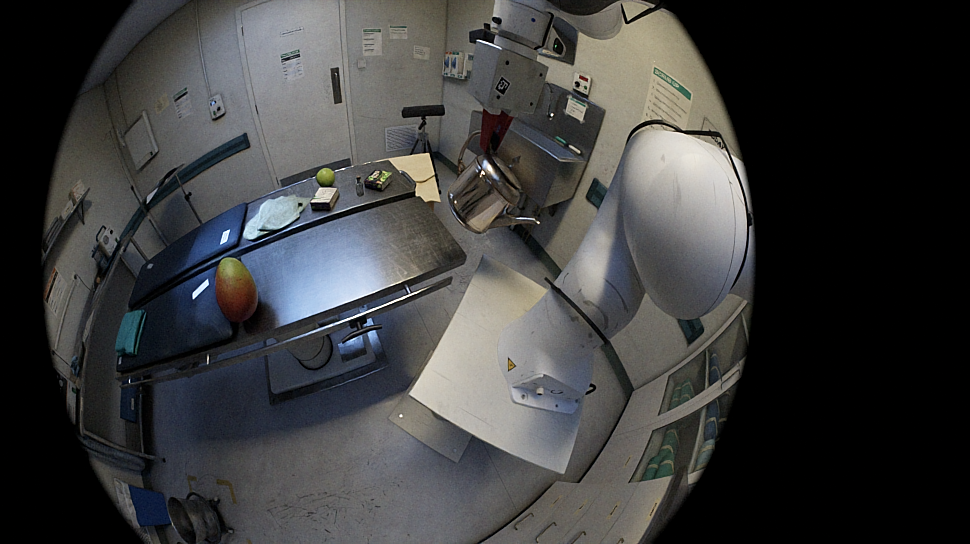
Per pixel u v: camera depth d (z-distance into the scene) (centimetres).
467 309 38.5
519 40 15.2
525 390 27.4
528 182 105.3
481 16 104.1
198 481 45.6
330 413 95.4
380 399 101.7
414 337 124.2
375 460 80.9
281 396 97.2
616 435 52.5
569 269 18.8
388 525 57.3
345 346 112.6
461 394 29.1
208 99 105.6
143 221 110.6
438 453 82.8
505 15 13.0
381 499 67.2
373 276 47.1
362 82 172.4
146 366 25.0
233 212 62.3
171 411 69.0
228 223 58.3
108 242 45.6
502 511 56.0
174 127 96.7
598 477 38.2
